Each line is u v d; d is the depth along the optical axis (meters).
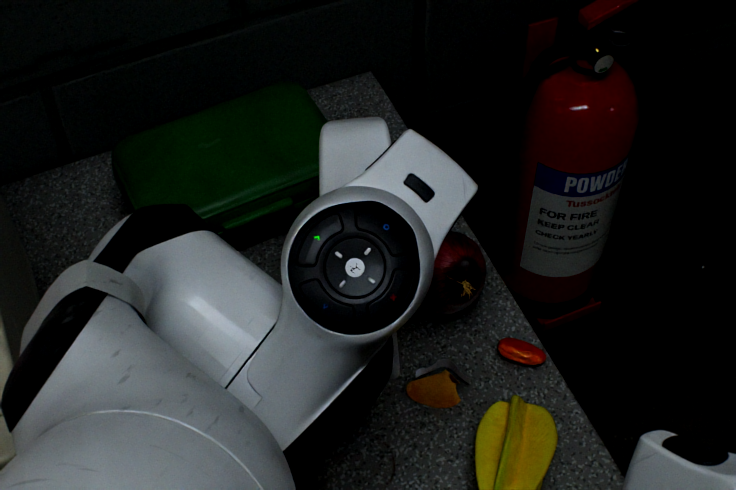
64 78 0.980
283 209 0.950
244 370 0.562
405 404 0.880
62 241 0.994
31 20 0.912
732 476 0.410
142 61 1.003
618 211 1.592
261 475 0.352
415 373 0.898
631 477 0.459
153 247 0.559
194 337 0.562
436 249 0.668
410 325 0.929
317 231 0.528
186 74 1.039
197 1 0.975
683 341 1.984
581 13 1.064
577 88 1.117
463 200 0.676
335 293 0.526
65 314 0.424
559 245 1.267
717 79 1.428
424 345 0.916
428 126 1.255
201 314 0.564
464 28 1.149
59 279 0.478
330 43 1.086
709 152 1.571
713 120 1.508
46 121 1.010
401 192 0.669
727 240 1.786
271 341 0.551
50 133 1.024
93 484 0.289
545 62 1.083
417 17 1.110
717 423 1.871
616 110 1.115
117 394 0.365
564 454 0.848
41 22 0.918
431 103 1.225
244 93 1.091
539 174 1.185
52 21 0.923
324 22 1.060
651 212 1.637
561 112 1.116
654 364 1.953
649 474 0.449
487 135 1.315
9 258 0.777
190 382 0.389
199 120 0.987
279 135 0.973
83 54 0.966
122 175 0.952
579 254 1.286
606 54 1.076
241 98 1.005
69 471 0.295
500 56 1.209
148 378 0.380
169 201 0.925
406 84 1.182
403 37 1.122
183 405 0.361
